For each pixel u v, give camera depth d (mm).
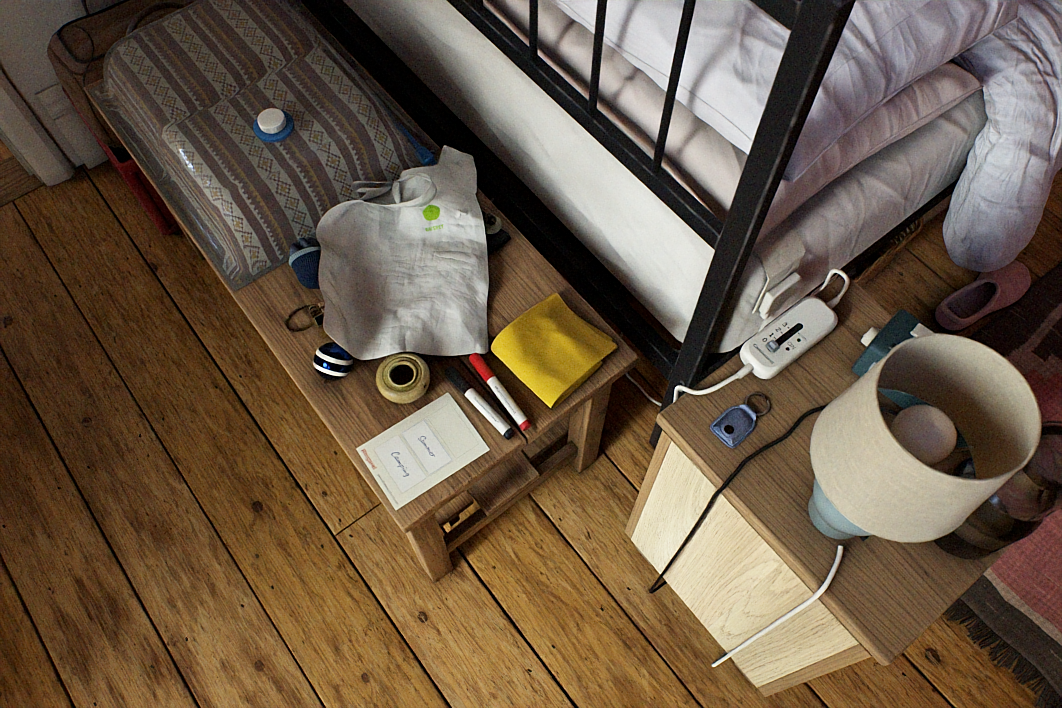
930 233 1842
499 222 1269
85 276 1793
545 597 1476
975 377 749
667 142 1095
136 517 1545
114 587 1485
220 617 1461
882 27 979
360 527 1536
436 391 1155
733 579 1116
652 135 1112
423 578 1492
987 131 1266
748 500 958
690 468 1017
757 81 945
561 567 1500
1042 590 1472
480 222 1250
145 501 1559
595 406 1321
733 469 975
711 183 1060
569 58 1173
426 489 1088
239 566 1503
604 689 1405
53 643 1441
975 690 1403
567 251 1431
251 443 1613
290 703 1396
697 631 1448
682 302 1233
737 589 1126
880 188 1188
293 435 1620
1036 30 1212
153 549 1517
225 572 1498
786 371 1035
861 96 953
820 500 879
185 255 1818
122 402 1654
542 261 1256
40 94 1745
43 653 1433
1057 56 1217
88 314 1749
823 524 921
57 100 1769
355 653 1433
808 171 1059
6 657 1430
